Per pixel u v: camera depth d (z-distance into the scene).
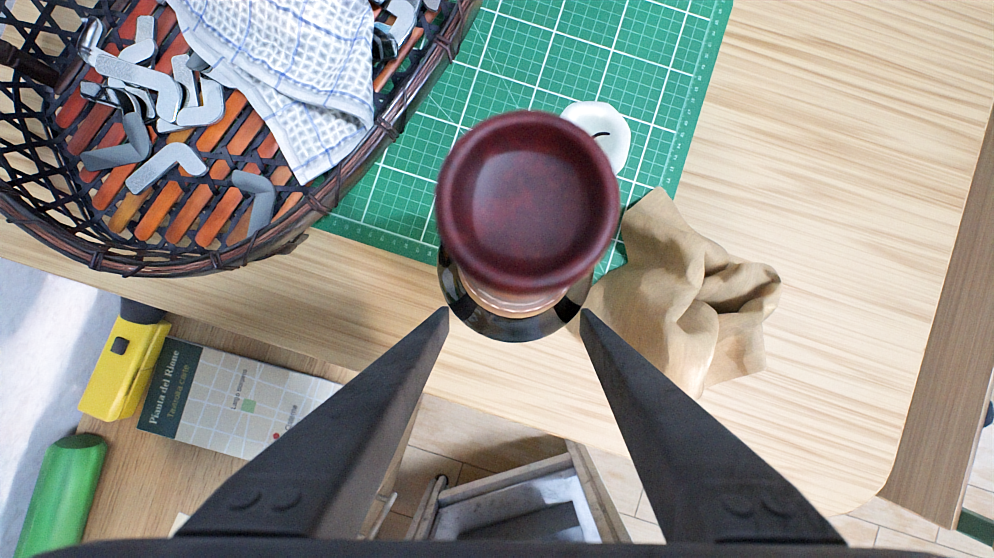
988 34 0.350
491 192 0.061
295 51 0.260
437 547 0.053
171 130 0.283
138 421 0.495
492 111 0.339
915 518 1.064
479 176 0.061
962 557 1.062
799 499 0.070
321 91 0.258
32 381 0.449
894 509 1.064
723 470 0.077
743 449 0.084
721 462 0.079
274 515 0.065
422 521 0.826
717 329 0.265
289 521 0.064
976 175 0.426
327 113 0.273
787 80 0.346
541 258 0.060
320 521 0.066
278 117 0.273
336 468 0.076
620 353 0.135
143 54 0.280
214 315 0.332
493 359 0.334
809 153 0.344
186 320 0.507
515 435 1.058
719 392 0.335
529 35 0.342
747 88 0.345
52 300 0.443
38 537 0.446
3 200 0.237
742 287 0.305
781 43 0.347
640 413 0.100
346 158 0.241
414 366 0.126
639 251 0.315
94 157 0.283
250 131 0.288
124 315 0.464
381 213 0.334
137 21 0.284
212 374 0.498
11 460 0.453
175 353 0.499
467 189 0.060
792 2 0.349
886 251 0.342
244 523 0.063
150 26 0.284
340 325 0.333
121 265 0.238
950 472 0.381
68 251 0.237
